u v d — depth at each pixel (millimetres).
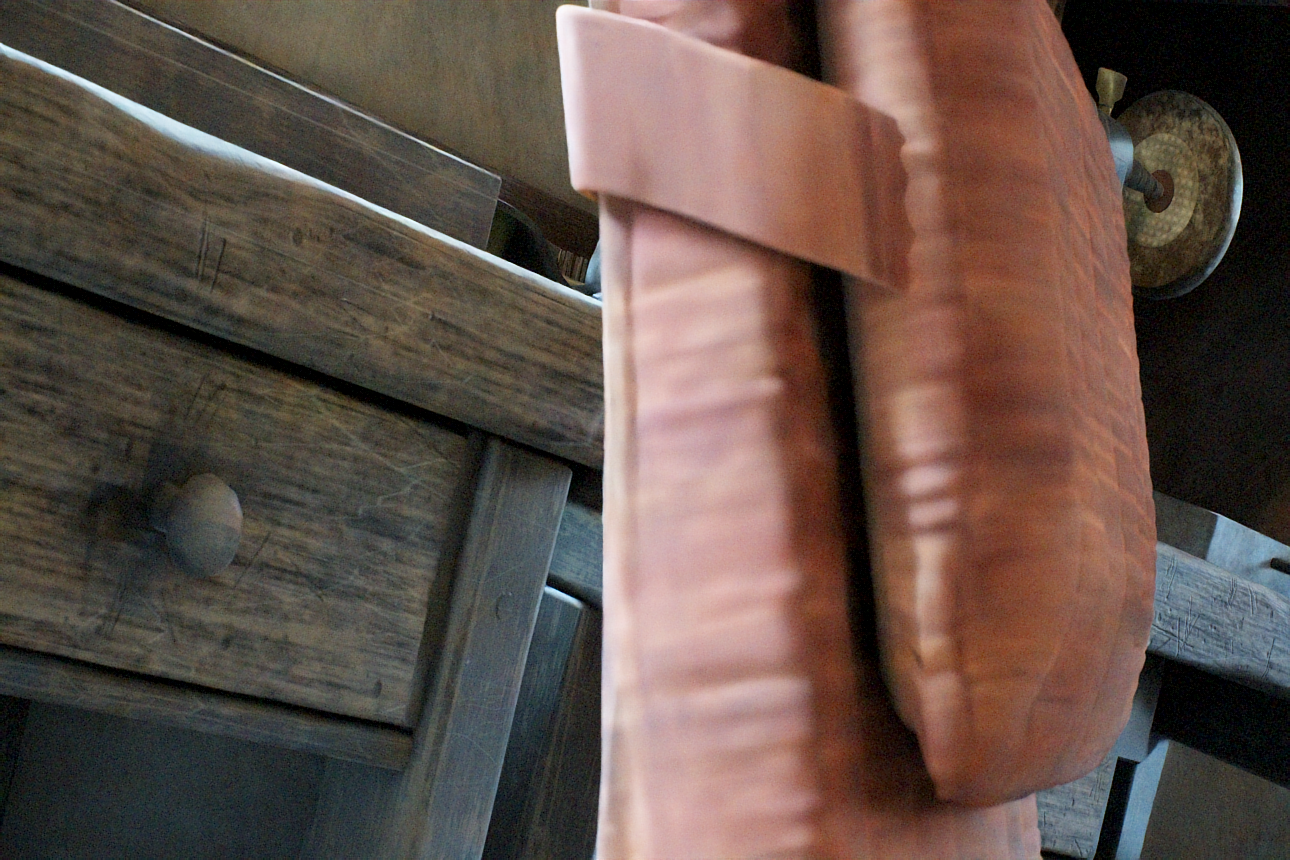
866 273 729
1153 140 2151
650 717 724
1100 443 875
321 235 1113
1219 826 3235
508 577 1261
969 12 752
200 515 1066
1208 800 3200
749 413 725
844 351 790
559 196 2148
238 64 1149
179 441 1099
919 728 733
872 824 754
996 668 737
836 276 789
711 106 726
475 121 2061
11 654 1064
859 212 730
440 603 1244
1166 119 2146
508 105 2086
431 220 1244
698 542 724
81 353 1053
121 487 1080
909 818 803
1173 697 2327
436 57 2018
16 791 1842
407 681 1227
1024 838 1062
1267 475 2355
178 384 1093
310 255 1110
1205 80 2445
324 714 1204
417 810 1247
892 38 741
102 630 1086
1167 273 2125
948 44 744
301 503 1157
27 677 1070
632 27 733
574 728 1381
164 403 1089
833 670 730
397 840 1247
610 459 734
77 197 1016
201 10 1841
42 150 1000
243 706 1163
